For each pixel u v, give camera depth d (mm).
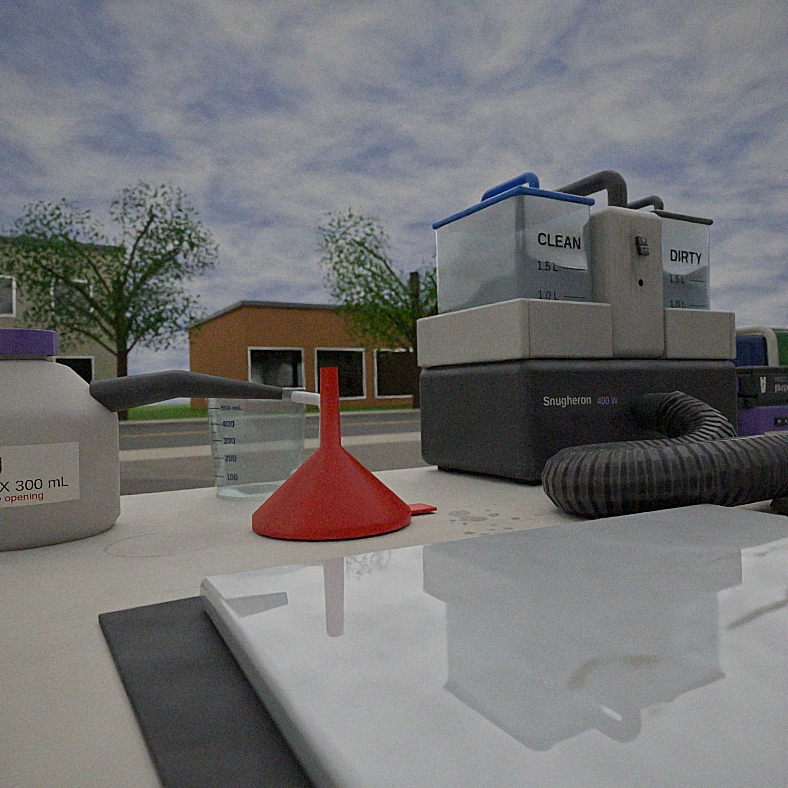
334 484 457
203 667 228
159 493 669
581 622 224
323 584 276
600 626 220
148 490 5849
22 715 206
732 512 409
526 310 642
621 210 713
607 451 471
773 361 1631
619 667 188
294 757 170
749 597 247
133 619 279
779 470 469
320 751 151
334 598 256
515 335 646
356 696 174
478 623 225
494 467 681
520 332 640
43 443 437
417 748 148
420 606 244
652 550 319
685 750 145
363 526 437
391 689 177
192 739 181
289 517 442
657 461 449
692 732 152
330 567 302
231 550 415
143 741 188
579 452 488
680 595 251
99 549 428
